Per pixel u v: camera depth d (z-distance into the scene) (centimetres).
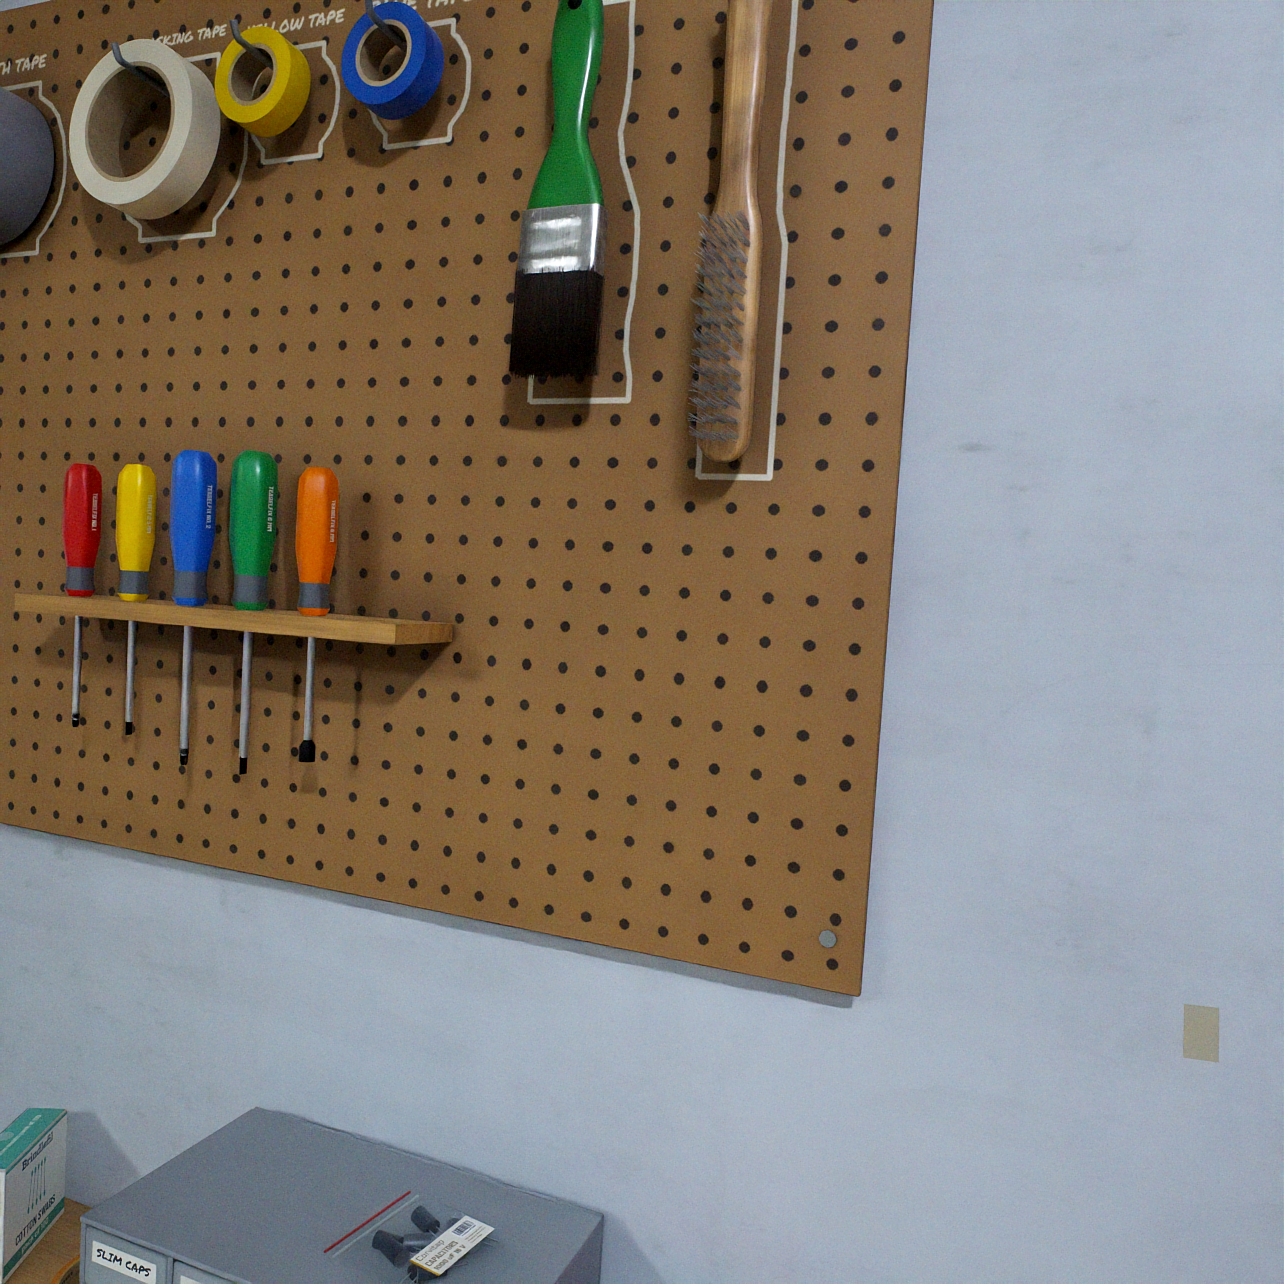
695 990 61.8
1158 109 51.4
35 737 79.5
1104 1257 53.7
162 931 77.8
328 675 68.9
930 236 55.6
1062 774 53.8
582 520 61.6
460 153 64.0
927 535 56.1
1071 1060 54.1
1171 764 51.9
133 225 74.3
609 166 60.3
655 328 59.5
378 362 66.7
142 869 78.4
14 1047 84.2
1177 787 51.9
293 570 69.8
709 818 59.1
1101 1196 53.7
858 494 55.4
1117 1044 53.2
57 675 78.4
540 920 63.4
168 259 73.2
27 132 74.6
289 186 69.0
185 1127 77.4
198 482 67.2
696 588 59.0
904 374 54.4
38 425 78.4
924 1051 56.9
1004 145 54.1
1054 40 53.1
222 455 71.8
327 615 65.8
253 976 74.6
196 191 69.5
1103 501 52.8
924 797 56.5
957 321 55.2
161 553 74.1
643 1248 63.6
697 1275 62.3
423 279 65.3
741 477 57.8
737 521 58.0
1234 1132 51.3
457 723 65.2
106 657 76.4
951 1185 56.5
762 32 53.2
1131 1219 53.2
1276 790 50.2
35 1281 72.1
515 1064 66.6
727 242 53.5
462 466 64.6
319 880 69.6
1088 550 53.1
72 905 81.2
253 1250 57.5
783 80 56.4
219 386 71.7
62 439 77.5
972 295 54.9
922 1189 57.1
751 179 53.7
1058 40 53.0
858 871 56.0
